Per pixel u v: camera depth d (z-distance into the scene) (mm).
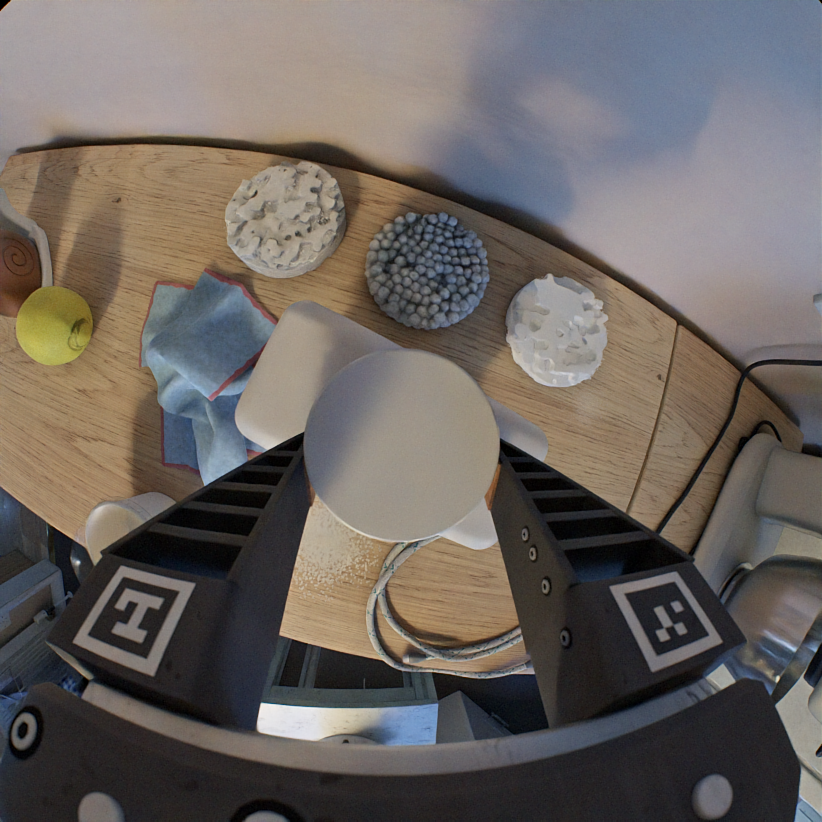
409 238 251
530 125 165
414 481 92
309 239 227
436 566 296
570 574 54
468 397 91
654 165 149
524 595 71
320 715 478
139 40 94
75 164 203
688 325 328
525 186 233
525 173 217
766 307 207
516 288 279
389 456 90
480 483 94
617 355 297
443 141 208
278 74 154
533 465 98
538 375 271
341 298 264
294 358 113
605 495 310
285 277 252
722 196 138
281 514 73
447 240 248
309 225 225
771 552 331
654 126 120
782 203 107
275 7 93
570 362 268
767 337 247
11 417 224
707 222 168
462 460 93
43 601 904
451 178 255
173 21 87
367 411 88
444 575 297
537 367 267
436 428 91
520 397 289
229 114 201
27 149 188
